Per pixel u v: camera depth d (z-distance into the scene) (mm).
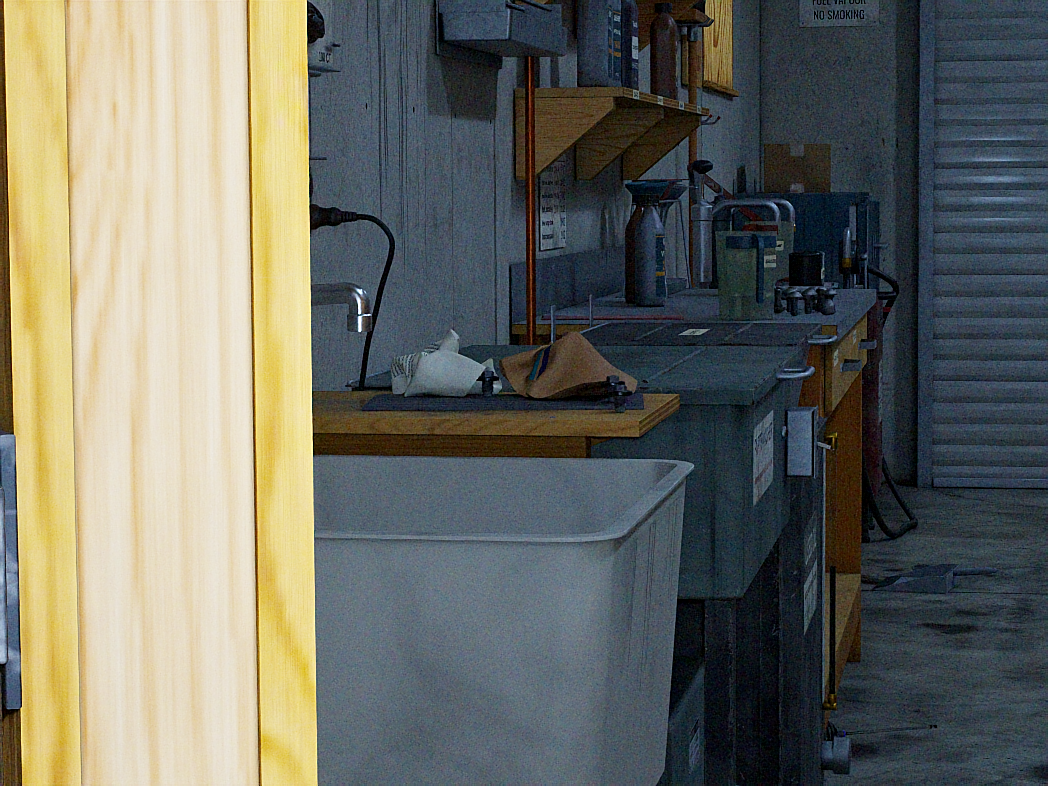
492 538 2157
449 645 2186
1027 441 9554
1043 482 9535
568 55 5334
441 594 2181
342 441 2836
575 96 4704
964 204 9541
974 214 9540
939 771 4997
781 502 3730
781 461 3724
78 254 518
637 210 5469
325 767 2224
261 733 537
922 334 9579
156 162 521
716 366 3490
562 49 4518
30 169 513
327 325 3419
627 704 2352
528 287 4569
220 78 524
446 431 2807
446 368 3033
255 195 527
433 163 4058
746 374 3341
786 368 3569
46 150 514
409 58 3885
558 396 2980
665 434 3153
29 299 515
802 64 9668
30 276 515
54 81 513
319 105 3369
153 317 523
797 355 3814
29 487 518
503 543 2164
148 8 518
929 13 9478
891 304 8549
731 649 3164
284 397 533
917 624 6659
